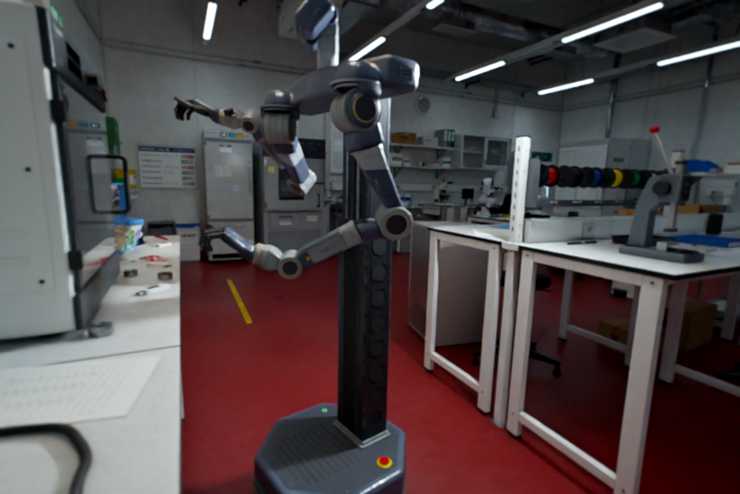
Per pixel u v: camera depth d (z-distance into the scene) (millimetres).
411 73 981
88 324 664
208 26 4621
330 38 1104
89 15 4195
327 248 1027
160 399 443
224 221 5263
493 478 1531
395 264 5558
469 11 5115
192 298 3757
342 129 973
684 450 1731
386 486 1180
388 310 1314
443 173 7446
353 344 1318
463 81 7170
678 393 2208
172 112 5353
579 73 8134
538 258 1601
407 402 2054
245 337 2856
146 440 374
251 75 5716
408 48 6731
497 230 2181
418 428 1835
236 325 3087
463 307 2744
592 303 3880
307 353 2616
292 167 1416
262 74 5779
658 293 1201
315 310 3497
